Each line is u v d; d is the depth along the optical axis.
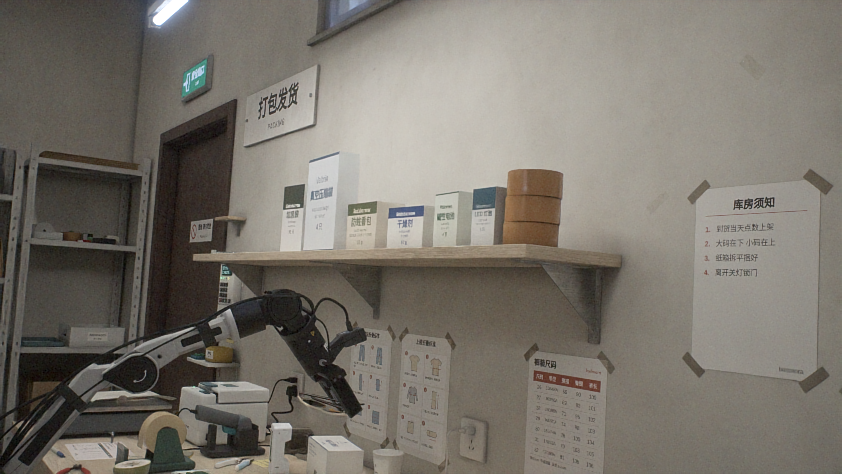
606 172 1.470
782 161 1.179
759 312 1.187
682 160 1.330
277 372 2.593
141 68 4.478
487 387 1.699
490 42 1.800
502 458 1.638
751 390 1.187
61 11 4.265
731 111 1.260
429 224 1.679
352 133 2.312
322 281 2.385
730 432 1.210
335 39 2.461
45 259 4.184
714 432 1.233
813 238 1.128
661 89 1.380
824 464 1.087
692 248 1.297
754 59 1.234
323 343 1.320
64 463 1.893
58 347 3.808
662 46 1.387
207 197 3.530
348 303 2.239
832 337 1.094
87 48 4.337
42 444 1.162
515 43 1.726
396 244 1.736
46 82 4.211
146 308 3.899
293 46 2.726
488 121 1.780
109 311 4.365
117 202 4.406
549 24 1.639
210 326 1.257
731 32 1.273
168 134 3.855
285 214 2.251
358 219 1.877
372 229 1.819
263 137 2.845
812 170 1.139
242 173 3.019
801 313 1.133
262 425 2.268
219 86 3.333
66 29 4.277
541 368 1.565
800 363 1.127
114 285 4.365
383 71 2.194
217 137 3.503
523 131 1.677
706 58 1.308
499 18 1.781
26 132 4.148
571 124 1.558
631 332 1.387
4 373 4.039
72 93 4.285
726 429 1.216
